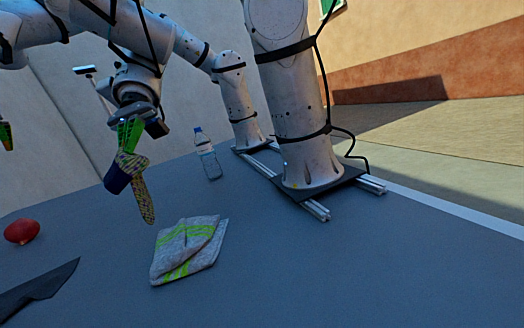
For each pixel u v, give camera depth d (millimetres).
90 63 3012
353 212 453
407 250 340
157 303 381
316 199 535
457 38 3547
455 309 261
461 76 3649
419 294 281
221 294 358
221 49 3421
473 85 3560
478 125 2665
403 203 439
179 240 463
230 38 3428
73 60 2963
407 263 321
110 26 511
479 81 3486
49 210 1141
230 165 1000
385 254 343
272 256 401
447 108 3521
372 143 3051
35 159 2298
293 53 451
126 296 419
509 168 1828
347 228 415
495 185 1686
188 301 365
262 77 504
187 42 979
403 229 379
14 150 2125
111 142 3246
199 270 418
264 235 462
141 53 568
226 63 973
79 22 504
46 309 460
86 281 501
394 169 2248
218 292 363
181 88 3365
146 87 554
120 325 366
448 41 3652
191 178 981
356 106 5644
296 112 493
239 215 566
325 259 363
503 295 265
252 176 796
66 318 420
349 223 426
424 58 4023
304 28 461
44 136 2553
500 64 3249
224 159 1128
